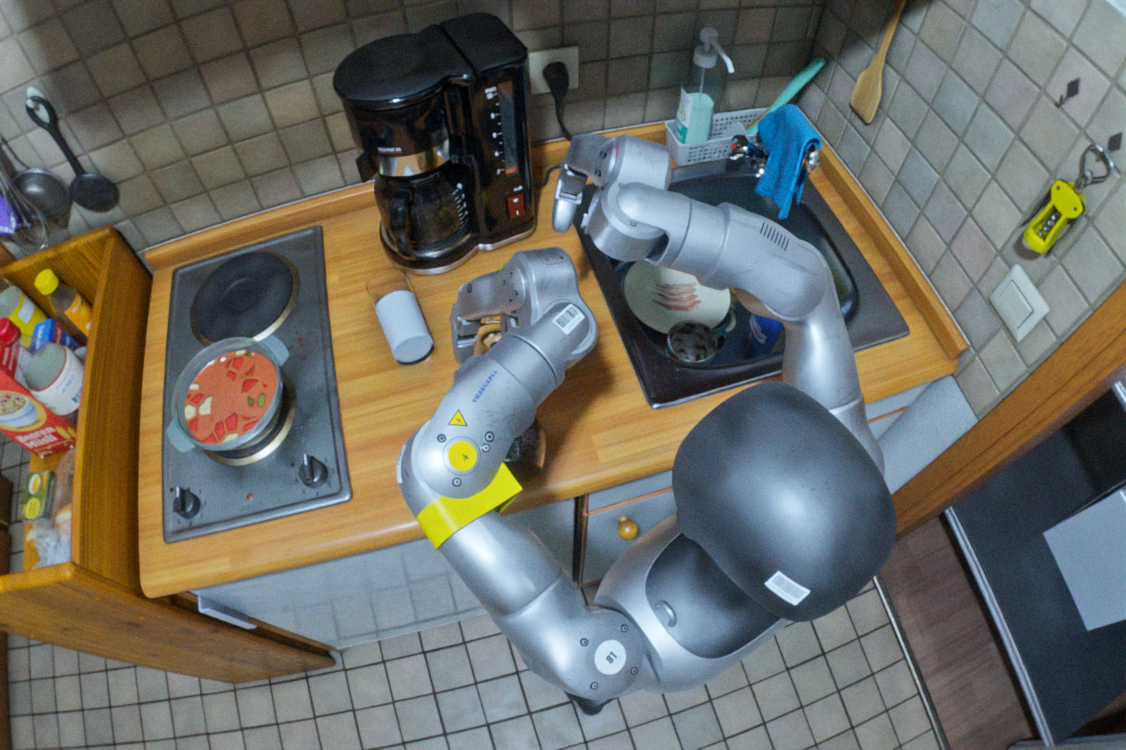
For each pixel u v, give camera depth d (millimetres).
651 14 904
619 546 1205
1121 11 453
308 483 773
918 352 904
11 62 593
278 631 1111
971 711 1347
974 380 873
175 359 886
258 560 738
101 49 649
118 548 698
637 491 933
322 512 774
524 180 899
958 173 795
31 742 1226
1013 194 704
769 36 991
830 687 1411
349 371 881
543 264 510
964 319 866
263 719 1351
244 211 980
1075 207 588
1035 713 1165
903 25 796
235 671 1229
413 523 771
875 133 950
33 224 775
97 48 644
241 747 1308
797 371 514
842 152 1056
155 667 1044
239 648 1038
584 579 1386
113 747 1262
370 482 797
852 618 1501
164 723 1316
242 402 788
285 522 765
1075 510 1393
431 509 435
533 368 480
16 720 1251
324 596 960
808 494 313
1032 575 1311
